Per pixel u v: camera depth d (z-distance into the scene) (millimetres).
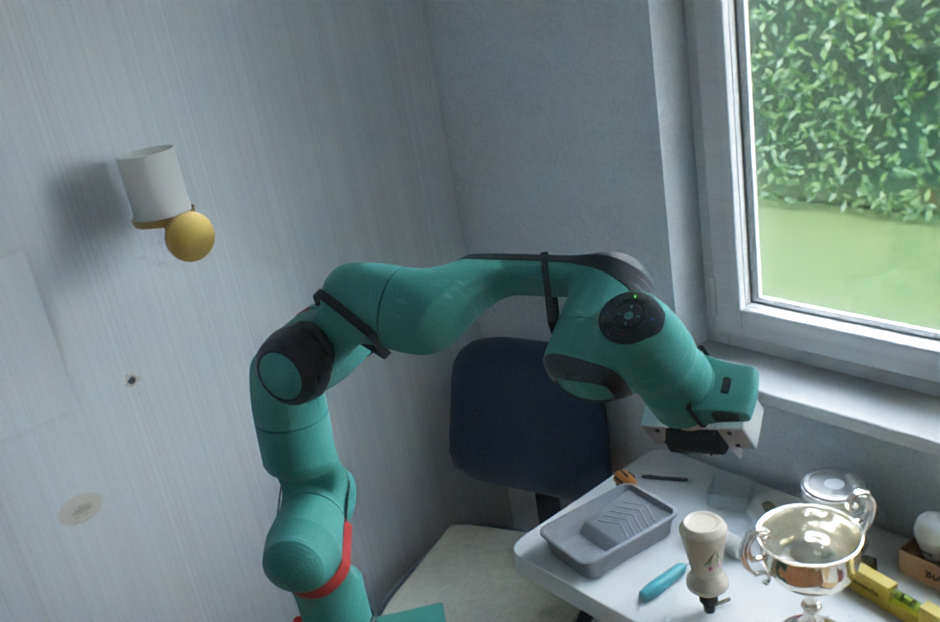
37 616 1811
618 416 2114
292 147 1977
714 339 1936
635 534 1691
